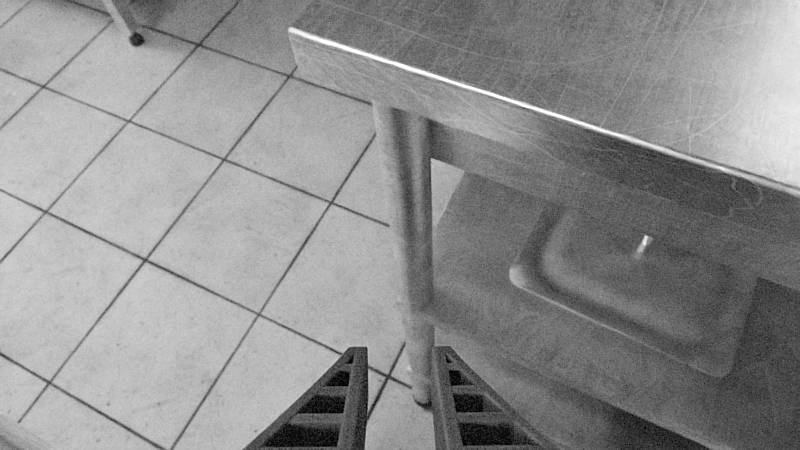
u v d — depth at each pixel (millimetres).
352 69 361
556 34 345
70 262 1325
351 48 348
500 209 789
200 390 1161
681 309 699
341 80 374
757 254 428
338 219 1348
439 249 763
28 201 1419
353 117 1502
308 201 1377
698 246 451
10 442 251
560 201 484
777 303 702
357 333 1205
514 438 96
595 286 720
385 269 1276
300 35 358
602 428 896
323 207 1366
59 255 1336
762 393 650
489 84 327
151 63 1642
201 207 1384
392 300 1238
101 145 1497
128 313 1254
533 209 786
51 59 1671
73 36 1717
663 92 318
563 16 352
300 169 1426
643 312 701
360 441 103
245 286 1272
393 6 365
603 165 327
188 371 1182
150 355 1203
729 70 324
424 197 522
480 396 106
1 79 1640
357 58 350
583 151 326
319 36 355
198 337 1218
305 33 357
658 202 432
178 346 1210
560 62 333
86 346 1220
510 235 768
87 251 1338
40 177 1455
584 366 675
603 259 738
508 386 936
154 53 1662
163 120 1530
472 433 96
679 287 714
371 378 1156
